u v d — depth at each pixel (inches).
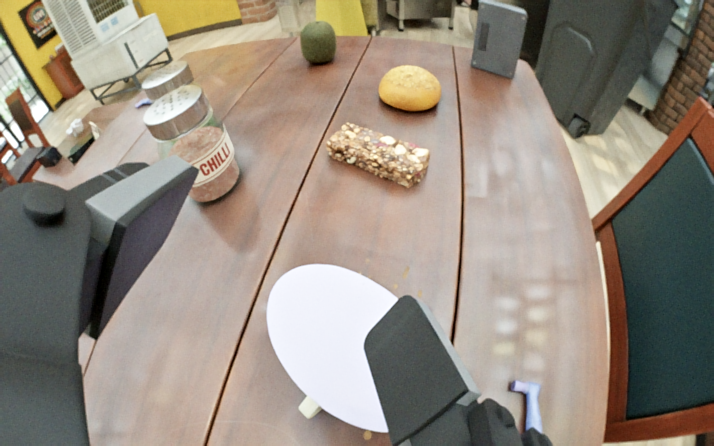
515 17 10.14
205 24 109.89
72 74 103.15
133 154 13.28
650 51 26.55
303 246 9.17
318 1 59.71
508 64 12.73
